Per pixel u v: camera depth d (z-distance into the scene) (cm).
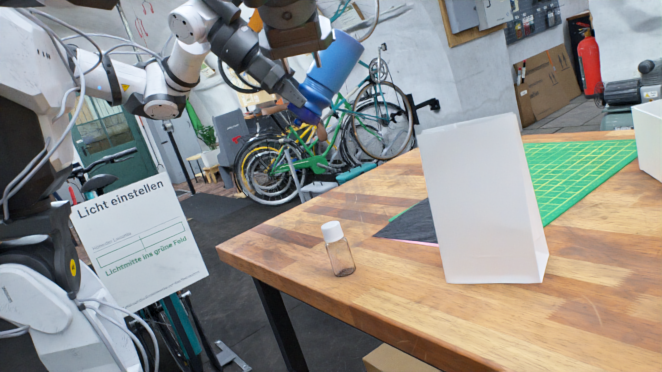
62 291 75.8
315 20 71.0
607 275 54.4
